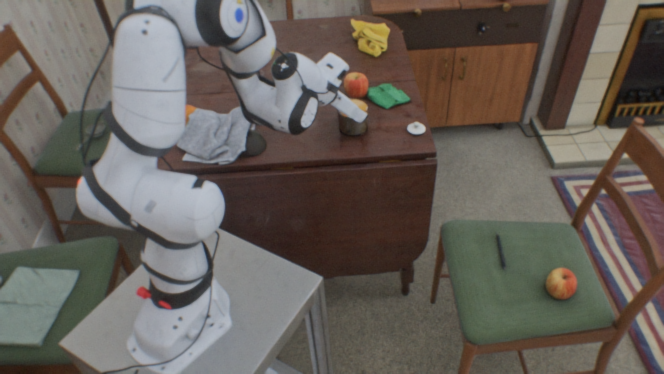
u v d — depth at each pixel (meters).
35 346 1.351
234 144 1.431
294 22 2.012
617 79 2.397
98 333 1.089
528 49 2.269
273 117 1.192
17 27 2.031
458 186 2.383
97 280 1.503
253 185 1.447
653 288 1.235
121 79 0.786
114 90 0.803
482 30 2.161
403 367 1.768
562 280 1.355
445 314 1.908
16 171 1.962
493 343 1.361
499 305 1.389
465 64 2.261
